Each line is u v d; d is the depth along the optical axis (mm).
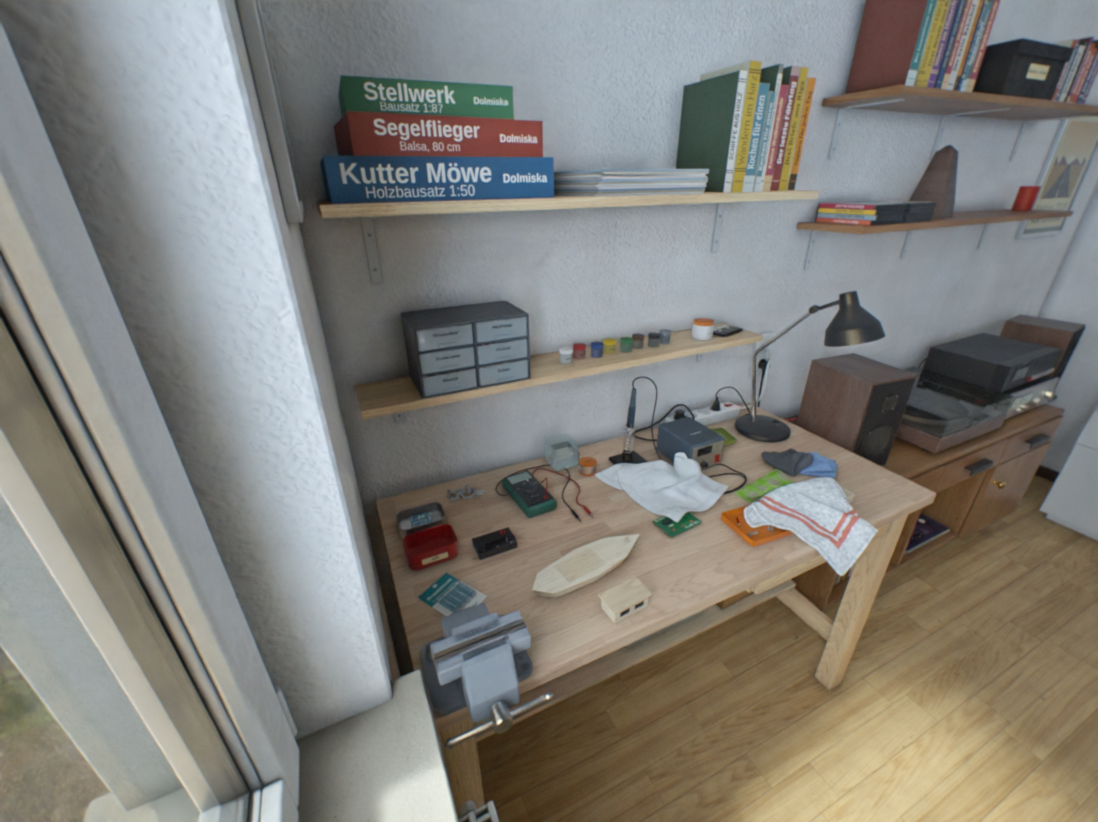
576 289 1252
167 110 326
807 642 1705
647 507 1167
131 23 304
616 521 1123
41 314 261
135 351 334
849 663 1629
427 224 1032
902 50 1218
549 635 842
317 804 532
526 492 1177
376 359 1098
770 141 1096
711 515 1138
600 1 1008
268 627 516
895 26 1222
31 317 261
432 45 911
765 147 1092
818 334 1767
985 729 1427
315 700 584
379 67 889
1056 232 2210
